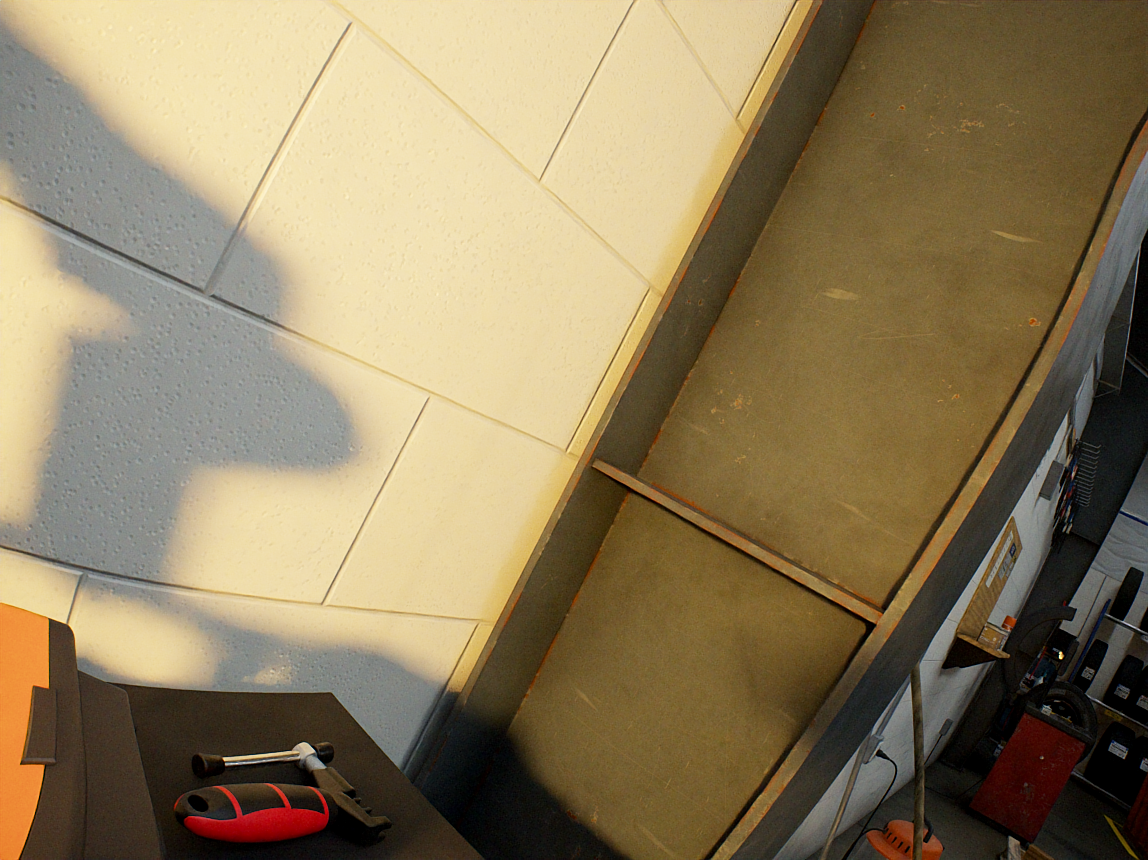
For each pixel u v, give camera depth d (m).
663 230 0.749
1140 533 8.743
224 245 0.448
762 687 0.659
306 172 0.468
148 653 0.502
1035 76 0.668
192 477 0.486
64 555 0.434
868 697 0.588
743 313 0.788
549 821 0.737
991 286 0.648
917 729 1.685
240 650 0.562
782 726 0.639
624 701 0.732
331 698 0.521
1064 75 0.649
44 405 0.397
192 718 0.408
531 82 0.568
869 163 0.756
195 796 0.304
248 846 0.326
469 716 0.739
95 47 0.346
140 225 0.407
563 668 0.783
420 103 0.508
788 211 0.795
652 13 0.631
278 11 0.415
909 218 0.713
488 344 0.633
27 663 0.217
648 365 0.743
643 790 0.692
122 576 0.470
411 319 0.567
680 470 0.774
